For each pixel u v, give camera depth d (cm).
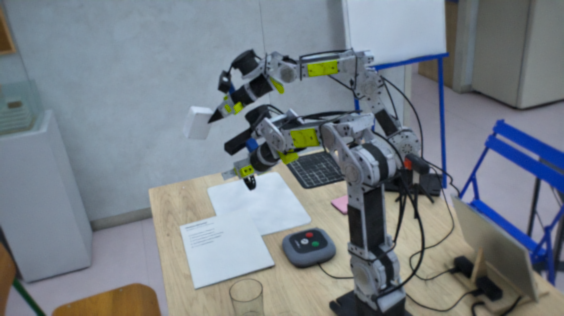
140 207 286.9
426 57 254.5
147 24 246.8
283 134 105.1
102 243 272.0
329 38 281.1
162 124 270.6
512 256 101.3
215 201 157.1
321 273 121.9
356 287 101.5
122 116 261.8
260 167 120.8
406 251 126.6
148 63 254.8
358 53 139.8
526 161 169.2
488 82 404.6
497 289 106.6
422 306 108.7
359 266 97.2
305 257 122.9
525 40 358.3
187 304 116.4
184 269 128.3
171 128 273.2
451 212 140.4
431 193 147.8
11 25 228.1
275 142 107.0
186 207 156.2
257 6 260.6
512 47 370.5
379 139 321.3
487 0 384.8
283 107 289.8
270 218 145.4
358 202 91.8
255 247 132.2
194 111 140.0
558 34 358.0
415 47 258.2
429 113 394.9
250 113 114.9
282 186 161.8
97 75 249.2
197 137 144.9
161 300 226.2
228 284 121.4
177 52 257.2
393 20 250.5
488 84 405.2
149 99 262.6
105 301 162.7
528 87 369.7
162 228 146.6
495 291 106.1
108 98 255.6
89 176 269.5
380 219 96.0
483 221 105.4
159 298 227.6
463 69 417.1
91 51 243.7
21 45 232.8
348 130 86.9
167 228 146.4
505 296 107.8
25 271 241.8
